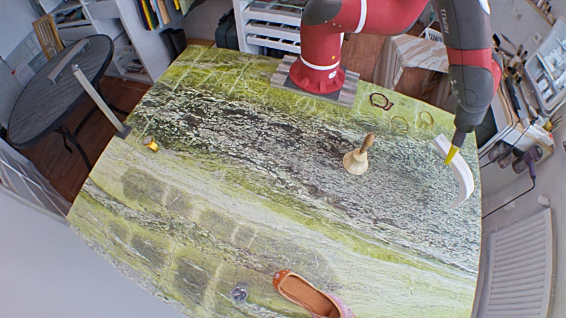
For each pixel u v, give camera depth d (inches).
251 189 26.43
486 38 8.78
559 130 26.01
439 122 31.09
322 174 27.21
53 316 6.26
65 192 55.98
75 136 48.47
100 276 16.14
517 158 32.70
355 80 33.29
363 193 25.91
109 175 27.33
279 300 20.45
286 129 30.41
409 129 30.36
